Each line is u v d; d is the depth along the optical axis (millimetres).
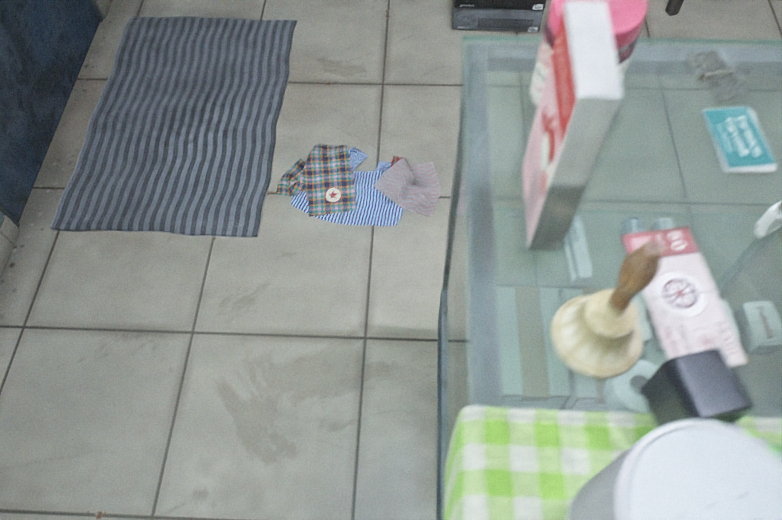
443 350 1255
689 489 349
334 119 1981
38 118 1880
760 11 2192
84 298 1681
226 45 2152
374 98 2023
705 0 2227
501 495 510
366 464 1451
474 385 568
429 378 1551
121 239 1773
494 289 639
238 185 1853
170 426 1504
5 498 1429
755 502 345
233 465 1456
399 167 1850
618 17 604
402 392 1535
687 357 490
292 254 1737
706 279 606
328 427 1495
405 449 1466
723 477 352
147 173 1881
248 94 2035
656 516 343
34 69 1848
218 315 1648
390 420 1501
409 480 1431
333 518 1394
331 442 1478
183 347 1605
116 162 1905
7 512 1414
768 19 2171
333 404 1523
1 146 1712
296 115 1993
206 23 2205
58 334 1630
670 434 364
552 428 537
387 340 1604
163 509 1411
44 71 1904
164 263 1731
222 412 1519
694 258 618
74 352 1604
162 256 1742
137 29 2199
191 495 1424
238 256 1737
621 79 662
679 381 483
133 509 1412
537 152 587
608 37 468
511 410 545
